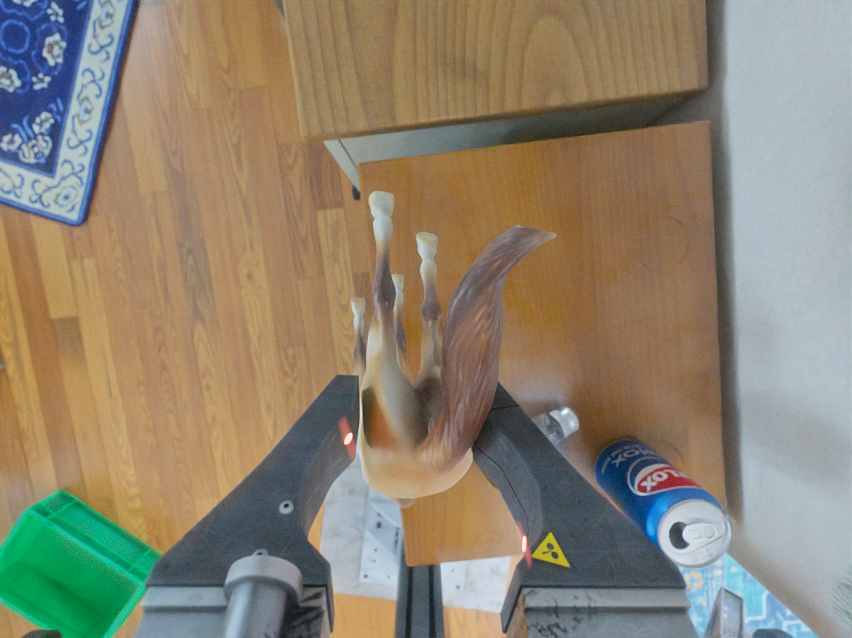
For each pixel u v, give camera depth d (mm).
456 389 137
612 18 395
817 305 338
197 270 1224
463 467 172
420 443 157
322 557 104
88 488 1298
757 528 431
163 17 1153
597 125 497
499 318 140
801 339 356
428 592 569
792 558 391
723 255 436
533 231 131
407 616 536
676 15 394
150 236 1216
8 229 1218
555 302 424
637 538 113
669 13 394
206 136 1185
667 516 322
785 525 395
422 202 415
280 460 128
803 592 383
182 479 1291
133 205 1207
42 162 1187
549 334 427
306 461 128
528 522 132
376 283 163
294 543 106
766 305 388
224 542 105
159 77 1170
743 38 381
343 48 401
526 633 96
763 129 370
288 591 92
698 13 394
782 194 359
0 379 1265
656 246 417
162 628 92
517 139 516
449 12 396
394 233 418
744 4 376
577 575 104
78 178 1191
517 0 395
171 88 1172
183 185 1199
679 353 427
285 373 1253
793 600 395
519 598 103
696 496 324
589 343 427
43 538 1315
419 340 429
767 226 378
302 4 397
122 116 1182
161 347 1249
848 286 312
